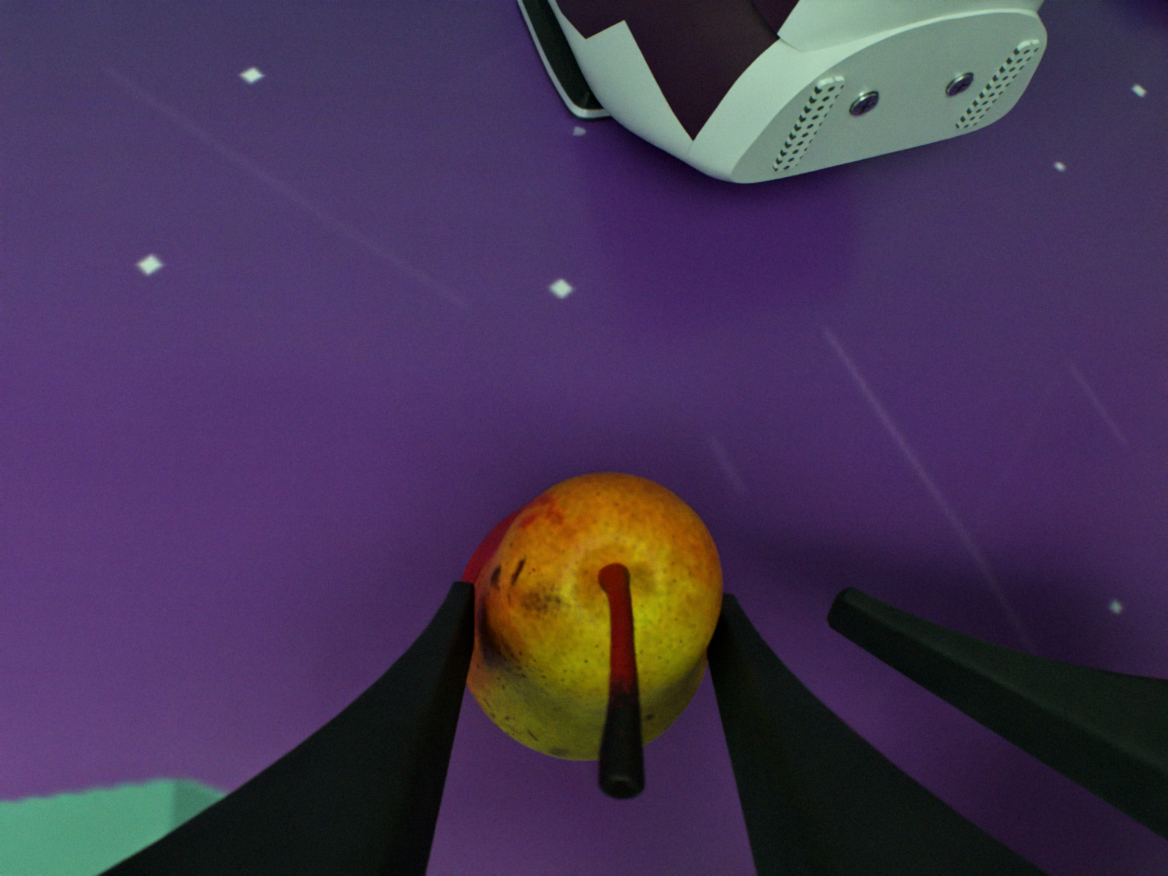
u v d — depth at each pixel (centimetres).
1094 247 28.6
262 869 7.2
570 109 26.9
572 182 26.3
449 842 19.5
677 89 20.9
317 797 8.2
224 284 23.5
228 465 21.8
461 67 27.3
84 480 21.1
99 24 26.0
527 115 27.0
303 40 26.8
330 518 21.7
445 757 11.1
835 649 22.4
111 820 18.6
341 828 7.8
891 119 20.9
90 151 24.4
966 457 25.0
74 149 24.3
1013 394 26.0
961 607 23.3
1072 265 28.1
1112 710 13.3
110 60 25.6
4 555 20.2
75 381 21.9
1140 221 29.4
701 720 21.3
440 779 10.7
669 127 21.6
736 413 24.4
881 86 19.2
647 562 10.9
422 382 23.3
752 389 24.7
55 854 18.1
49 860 18.0
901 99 20.1
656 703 13.4
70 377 22.0
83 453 21.3
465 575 16.5
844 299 26.3
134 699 19.5
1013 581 23.8
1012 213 28.5
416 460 22.6
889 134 21.6
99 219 23.7
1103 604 24.0
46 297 22.6
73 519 20.7
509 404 23.5
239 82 25.9
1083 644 23.4
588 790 20.3
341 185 25.1
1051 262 28.0
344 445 22.4
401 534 21.8
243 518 21.4
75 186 23.9
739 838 20.4
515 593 11.3
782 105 18.5
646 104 22.2
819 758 9.4
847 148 21.5
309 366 23.0
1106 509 25.1
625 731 7.7
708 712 21.4
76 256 23.2
